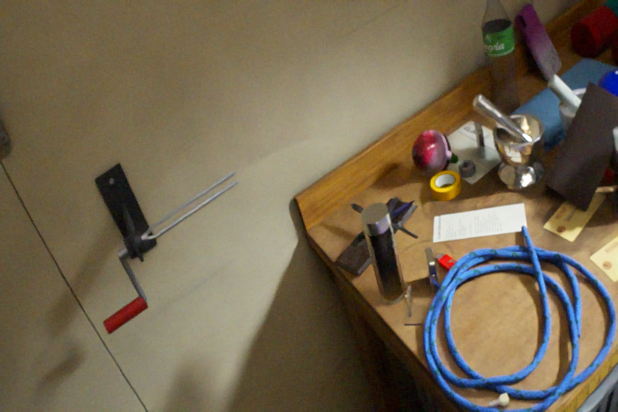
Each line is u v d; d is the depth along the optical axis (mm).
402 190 1049
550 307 714
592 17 1133
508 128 905
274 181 1011
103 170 855
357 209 989
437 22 1063
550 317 694
